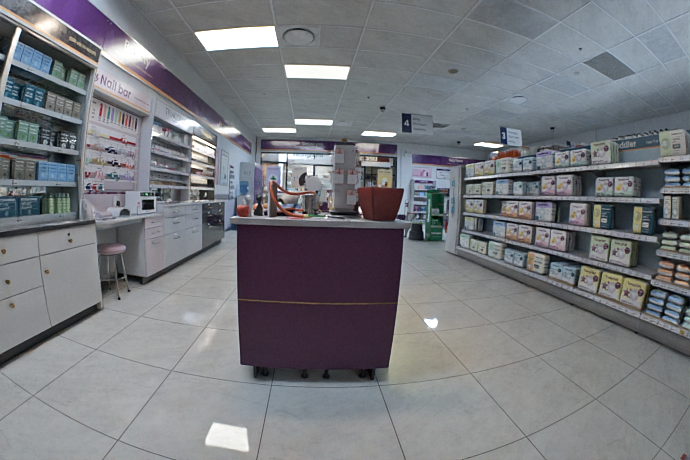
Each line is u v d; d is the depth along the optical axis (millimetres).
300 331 1314
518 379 1094
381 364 1312
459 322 1974
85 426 708
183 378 1257
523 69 3350
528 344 1426
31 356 994
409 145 10626
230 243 5452
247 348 1324
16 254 1044
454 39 3072
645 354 693
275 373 1409
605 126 4422
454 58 3597
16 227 1114
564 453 472
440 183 10646
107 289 2345
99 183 2318
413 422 966
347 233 1293
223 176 6723
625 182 1335
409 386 1249
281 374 1402
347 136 10165
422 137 9404
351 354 1313
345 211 1481
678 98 1523
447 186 10643
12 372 783
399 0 2490
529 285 2600
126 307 2030
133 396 1014
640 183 1237
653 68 1502
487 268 3588
